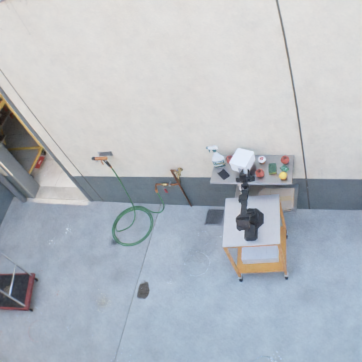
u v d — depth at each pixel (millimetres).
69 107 3472
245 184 3066
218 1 2264
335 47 2328
